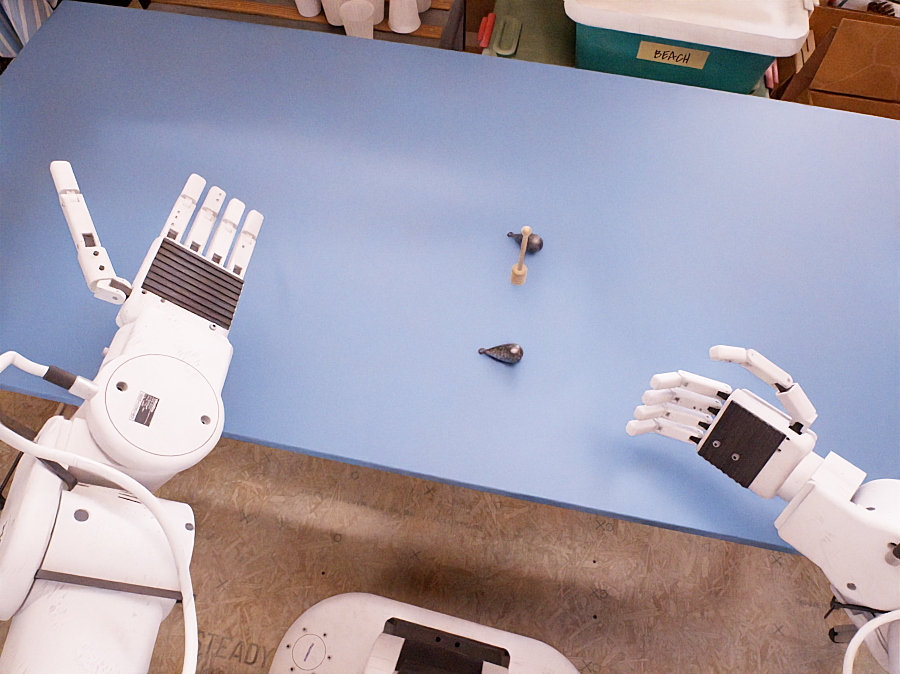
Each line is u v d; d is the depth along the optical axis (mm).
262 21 1458
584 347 770
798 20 1027
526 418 726
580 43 1136
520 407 732
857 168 917
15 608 307
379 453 704
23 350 761
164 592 339
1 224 853
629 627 1289
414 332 778
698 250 842
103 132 937
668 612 1303
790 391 527
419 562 1347
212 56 1020
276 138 932
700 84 1151
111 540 333
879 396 743
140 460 350
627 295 807
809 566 1348
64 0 1092
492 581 1330
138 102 968
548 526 1385
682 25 1022
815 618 1298
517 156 919
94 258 444
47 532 311
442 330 780
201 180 544
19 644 305
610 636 1281
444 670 804
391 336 775
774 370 526
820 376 755
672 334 780
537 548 1363
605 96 982
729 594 1320
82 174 897
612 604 1310
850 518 483
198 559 1344
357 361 758
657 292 809
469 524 1386
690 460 704
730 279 820
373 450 706
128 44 1034
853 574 492
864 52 1322
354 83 990
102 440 346
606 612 1302
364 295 803
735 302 804
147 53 1023
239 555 1349
